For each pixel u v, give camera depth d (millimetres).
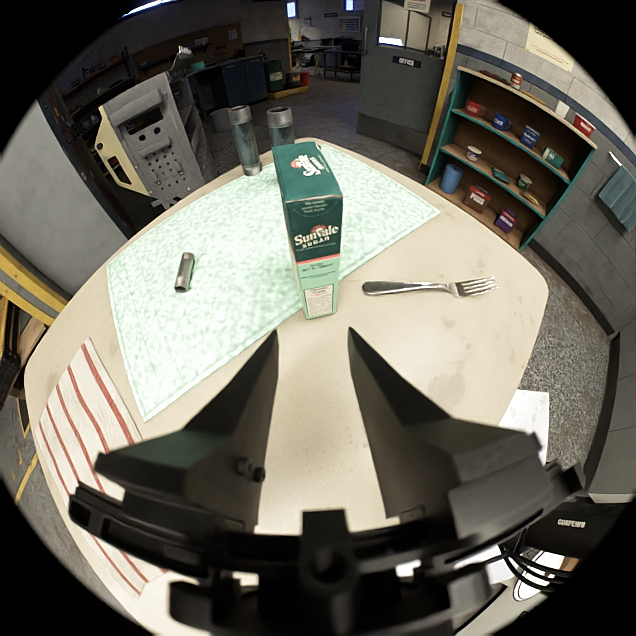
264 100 2854
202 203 405
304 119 2271
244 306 301
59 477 167
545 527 100
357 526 189
